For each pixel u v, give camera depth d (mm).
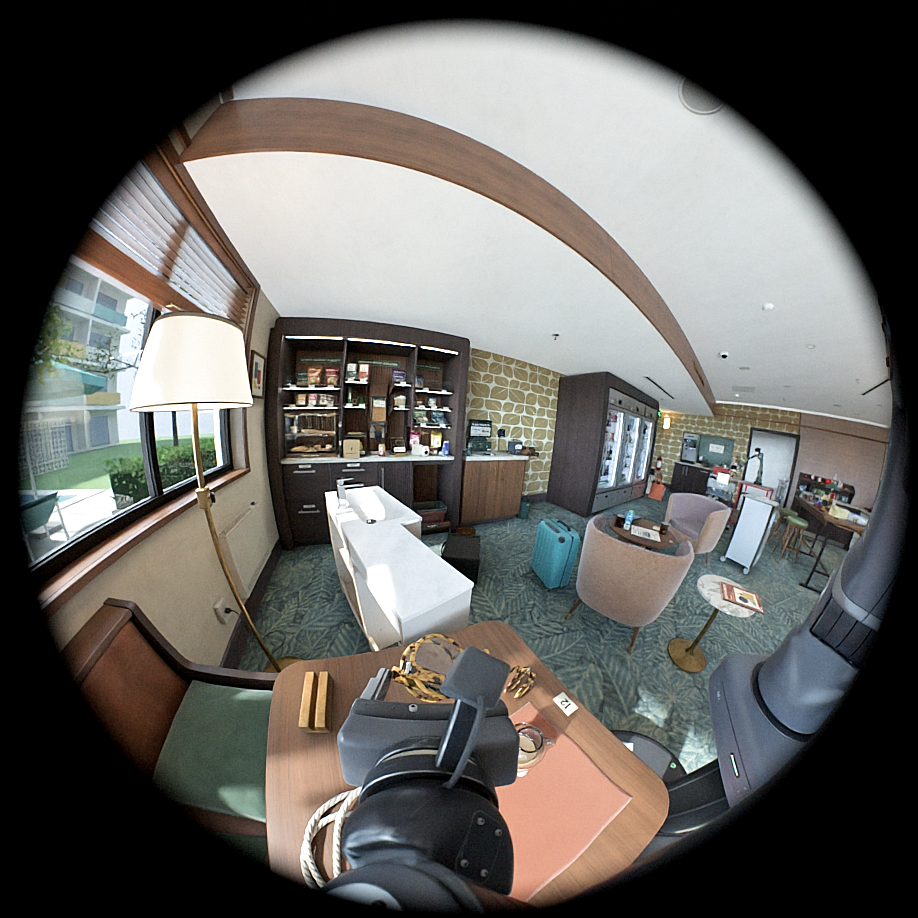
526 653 446
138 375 200
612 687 745
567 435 3460
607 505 3599
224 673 303
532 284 1215
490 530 2691
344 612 1235
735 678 116
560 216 702
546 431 3624
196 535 615
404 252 949
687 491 4318
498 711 103
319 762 148
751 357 1456
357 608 1211
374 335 1746
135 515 320
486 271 1133
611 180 501
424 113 279
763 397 2293
